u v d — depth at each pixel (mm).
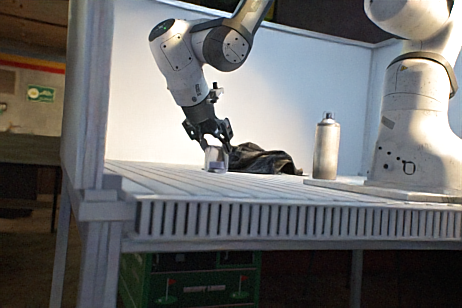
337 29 3601
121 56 1699
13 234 4337
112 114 1690
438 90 741
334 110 2115
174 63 900
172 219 433
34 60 7799
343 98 2134
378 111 2133
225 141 1040
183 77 925
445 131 729
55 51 7926
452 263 3721
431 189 656
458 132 1719
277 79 1982
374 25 3750
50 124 7919
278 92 1986
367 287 3359
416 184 700
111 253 448
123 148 1710
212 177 857
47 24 6404
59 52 7952
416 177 702
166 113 1776
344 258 3696
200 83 949
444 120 749
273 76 1973
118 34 1693
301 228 494
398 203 590
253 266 2279
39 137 4432
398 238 551
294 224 490
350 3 3643
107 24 431
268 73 1963
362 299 3047
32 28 6797
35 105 7818
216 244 495
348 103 2147
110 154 1691
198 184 620
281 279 3354
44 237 4274
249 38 880
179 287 2119
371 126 2170
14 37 7505
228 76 1883
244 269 2258
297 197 528
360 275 2146
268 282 3243
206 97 986
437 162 674
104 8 434
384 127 777
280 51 1984
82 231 496
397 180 731
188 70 922
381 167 760
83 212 427
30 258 3483
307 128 2056
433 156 680
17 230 4539
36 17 6190
